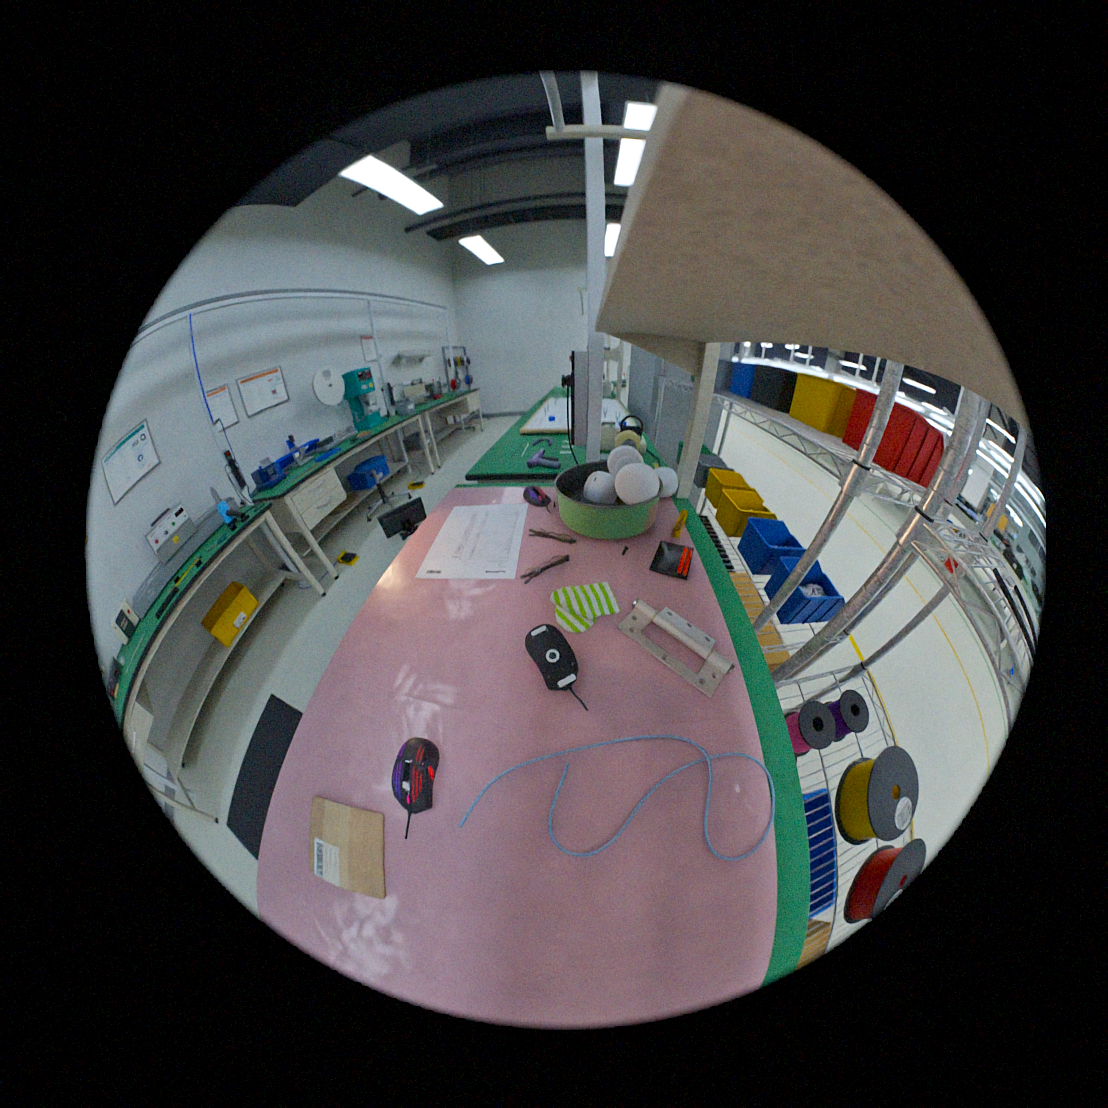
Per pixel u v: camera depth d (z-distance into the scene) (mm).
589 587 463
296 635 1099
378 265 1553
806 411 407
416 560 528
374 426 2002
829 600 451
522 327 3753
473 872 143
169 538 395
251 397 920
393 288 1955
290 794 148
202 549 604
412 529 1889
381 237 1333
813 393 370
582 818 199
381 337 2119
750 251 55
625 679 333
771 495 2325
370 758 228
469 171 1445
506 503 699
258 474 1008
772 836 139
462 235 2460
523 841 178
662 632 388
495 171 1519
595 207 289
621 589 461
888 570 168
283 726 679
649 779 229
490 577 488
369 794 191
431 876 129
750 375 607
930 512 110
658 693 314
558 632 358
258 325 710
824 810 285
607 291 171
